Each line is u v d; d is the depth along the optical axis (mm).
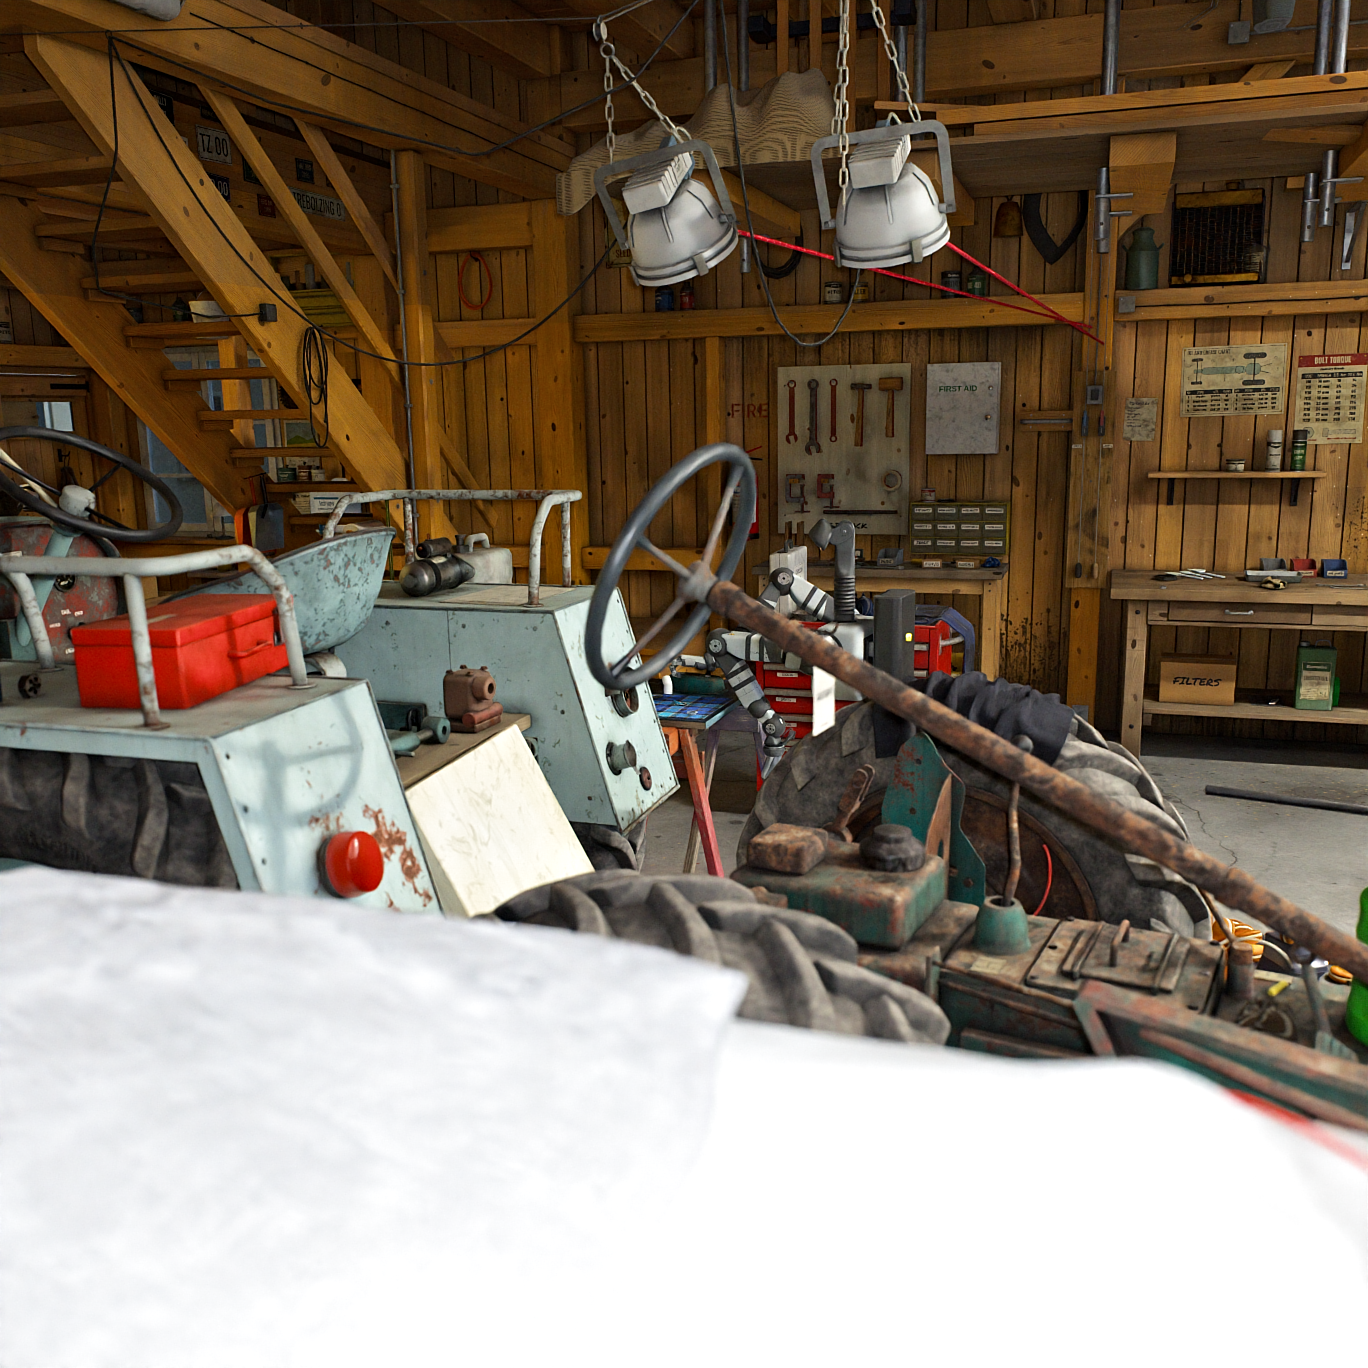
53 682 2475
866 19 4722
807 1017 1504
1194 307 6189
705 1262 547
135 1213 570
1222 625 5901
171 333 5300
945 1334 497
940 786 2711
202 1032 701
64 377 8139
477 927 842
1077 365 6536
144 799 2184
